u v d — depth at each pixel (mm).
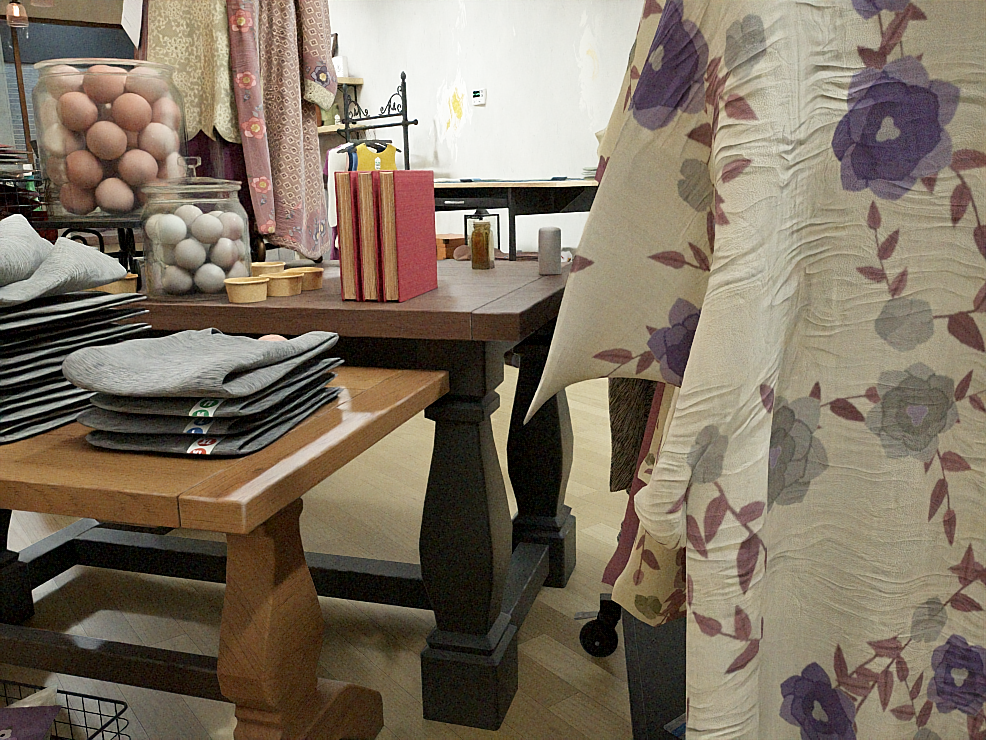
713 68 419
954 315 441
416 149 6450
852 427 472
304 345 1066
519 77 5407
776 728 537
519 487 1970
